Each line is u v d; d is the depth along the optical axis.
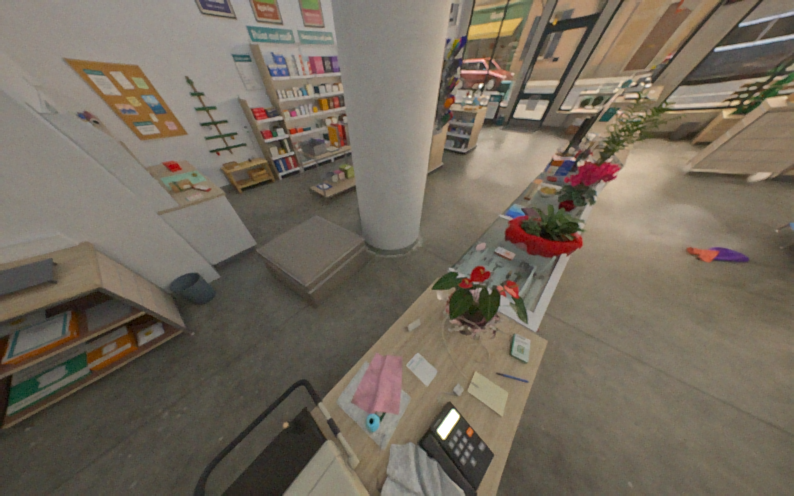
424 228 3.316
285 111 4.238
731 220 3.179
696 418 1.614
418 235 3.191
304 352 1.965
